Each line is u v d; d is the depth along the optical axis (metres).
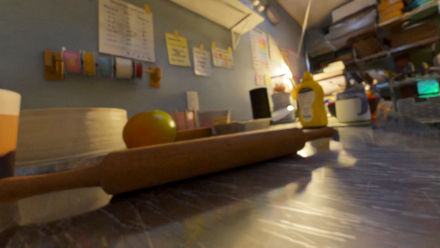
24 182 0.101
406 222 0.061
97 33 0.593
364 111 0.418
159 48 0.763
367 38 1.765
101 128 0.318
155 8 0.769
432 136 0.195
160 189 0.126
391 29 1.920
